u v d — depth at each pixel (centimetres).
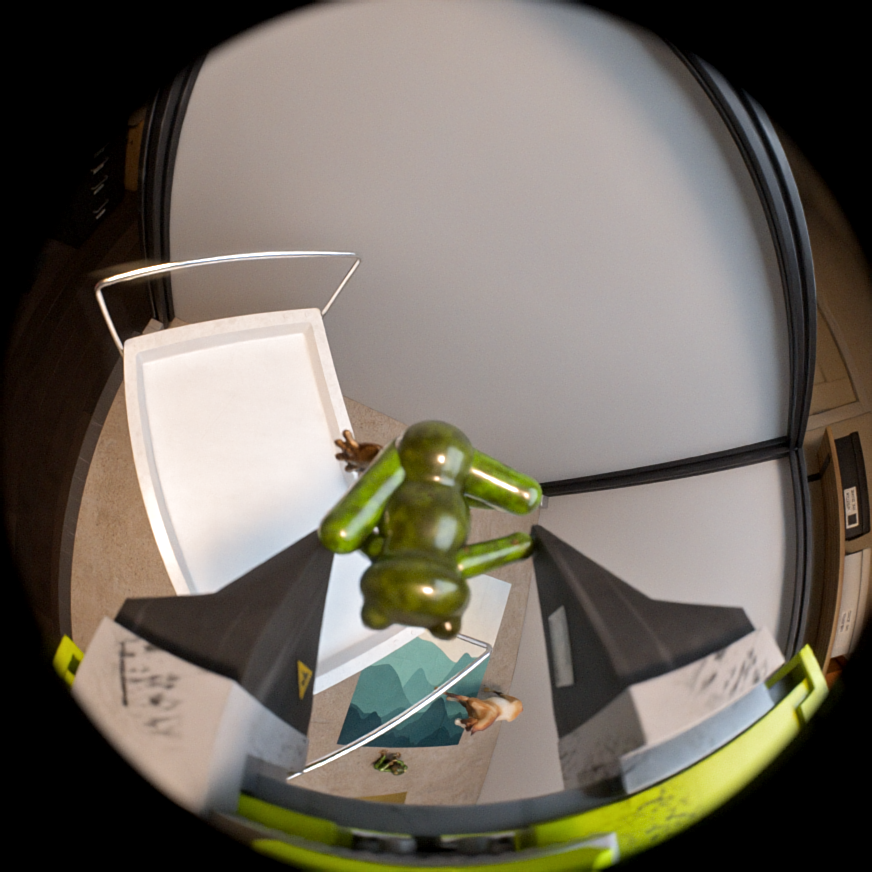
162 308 30.7
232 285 30.9
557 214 19.7
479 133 14.7
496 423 54.1
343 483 27.7
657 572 50.6
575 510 72.0
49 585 40.4
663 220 16.9
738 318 21.8
